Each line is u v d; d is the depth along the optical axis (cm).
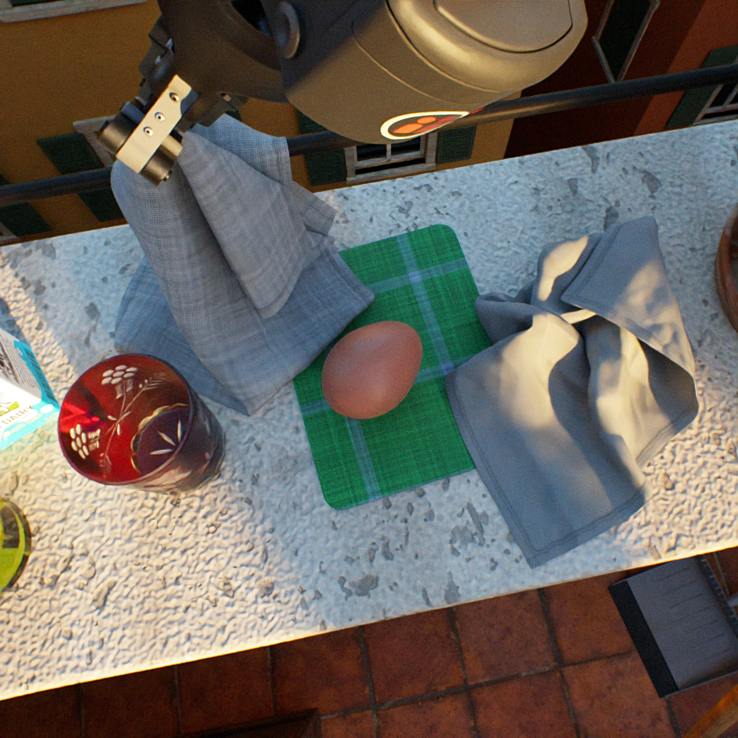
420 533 41.2
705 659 132.5
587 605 137.0
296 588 40.1
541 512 41.4
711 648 133.3
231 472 42.7
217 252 40.3
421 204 49.7
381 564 40.6
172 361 45.0
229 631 39.3
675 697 130.6
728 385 44.4
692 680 131.2
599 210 49.3
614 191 49.9
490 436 43.0
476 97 14.1
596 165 50.7
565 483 42.0
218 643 39.1
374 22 12.2
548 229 48.8
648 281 42.4
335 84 14.3
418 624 136.1
